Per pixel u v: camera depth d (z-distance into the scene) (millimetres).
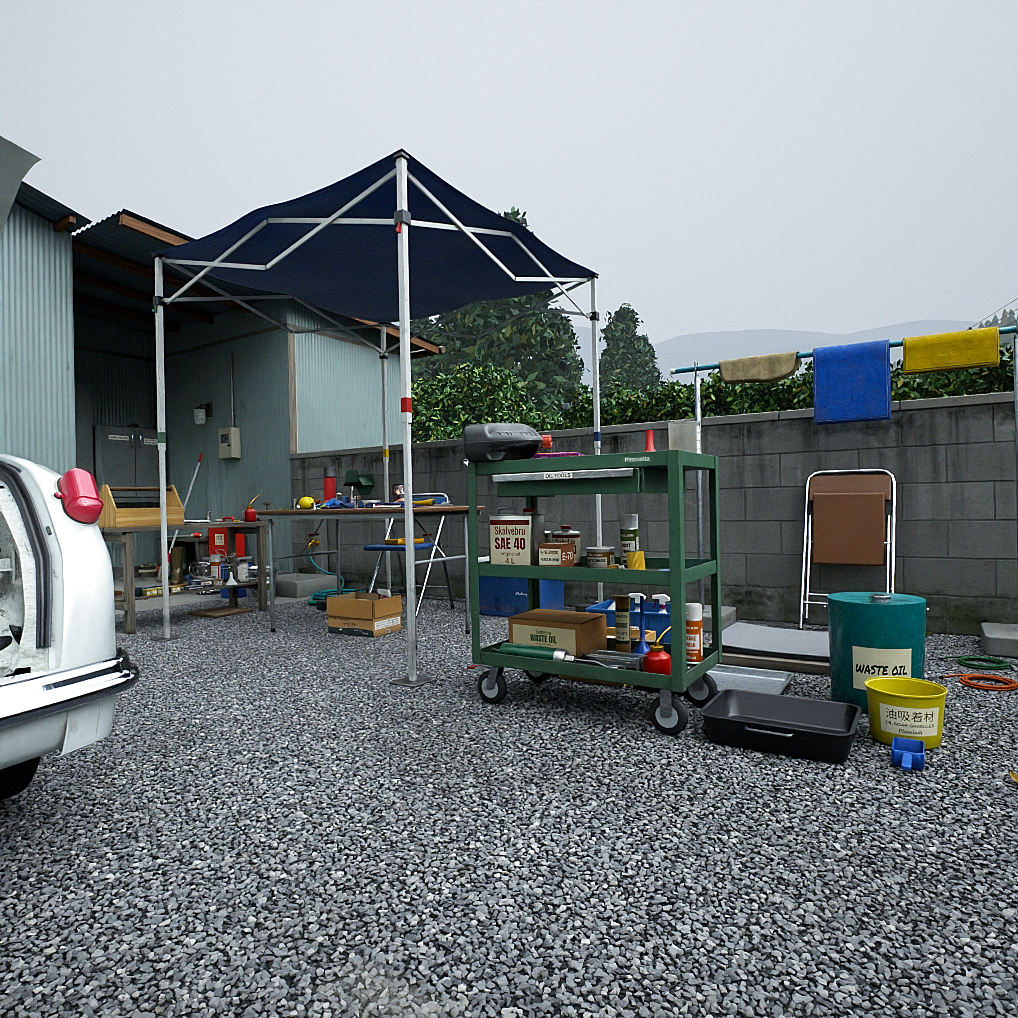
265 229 3300
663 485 2147
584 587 4447
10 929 1117
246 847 1396
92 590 1371
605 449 4346
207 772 1798
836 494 3501
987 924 1080
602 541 4369
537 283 4150
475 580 2334
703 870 1279
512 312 31903
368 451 5498
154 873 1302
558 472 2106
